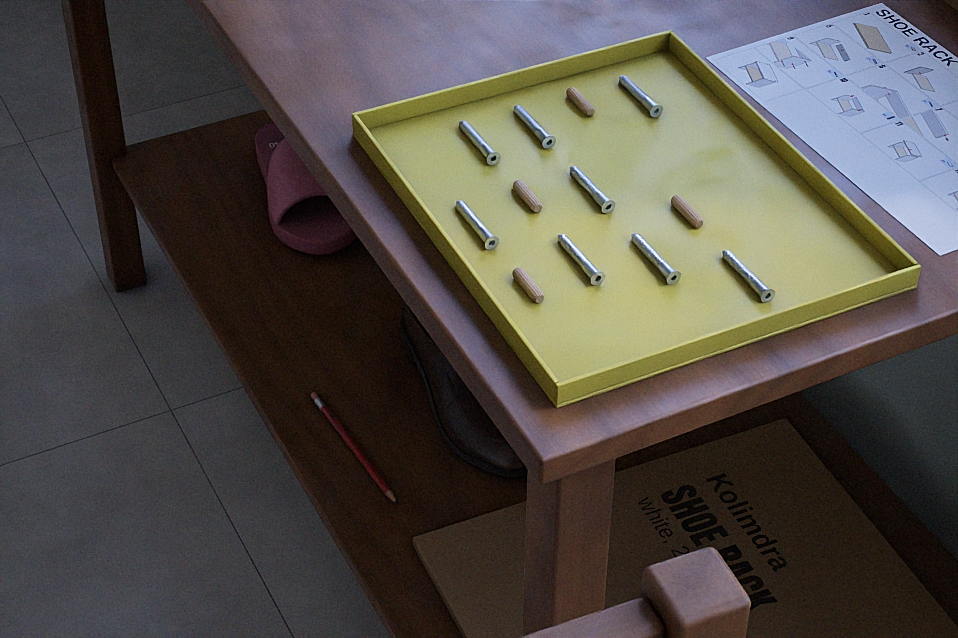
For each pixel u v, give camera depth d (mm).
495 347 1061
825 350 1060
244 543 1930
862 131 1231
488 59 1298
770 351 1059
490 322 1078
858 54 1305
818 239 1136
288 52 1303
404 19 1339
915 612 1591
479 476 1730
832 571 1626
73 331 2190
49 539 1933
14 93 2582
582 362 1047
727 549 1645
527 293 1089
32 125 2522
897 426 1811
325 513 1692
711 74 1256
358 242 2005
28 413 2081
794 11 1351
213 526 1948
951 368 1697
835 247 1130
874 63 1296
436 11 1348
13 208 2376
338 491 1714
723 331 1046
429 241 1137
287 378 1834
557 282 1102
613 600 1598
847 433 1903
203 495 1983
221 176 2097
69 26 2009
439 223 1146
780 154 1201
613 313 1080
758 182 1182
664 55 1298
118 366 2143
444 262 1121
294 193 1990
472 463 1735
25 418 2074
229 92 2589
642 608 743
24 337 2181
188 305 2229
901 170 1197
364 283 1950
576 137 1219
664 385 1036
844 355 1062
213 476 2006
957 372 1690
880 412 1832
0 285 2256
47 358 2153
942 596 1621
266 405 1804
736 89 1270
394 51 1305
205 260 1979
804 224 1148
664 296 1092
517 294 1093
